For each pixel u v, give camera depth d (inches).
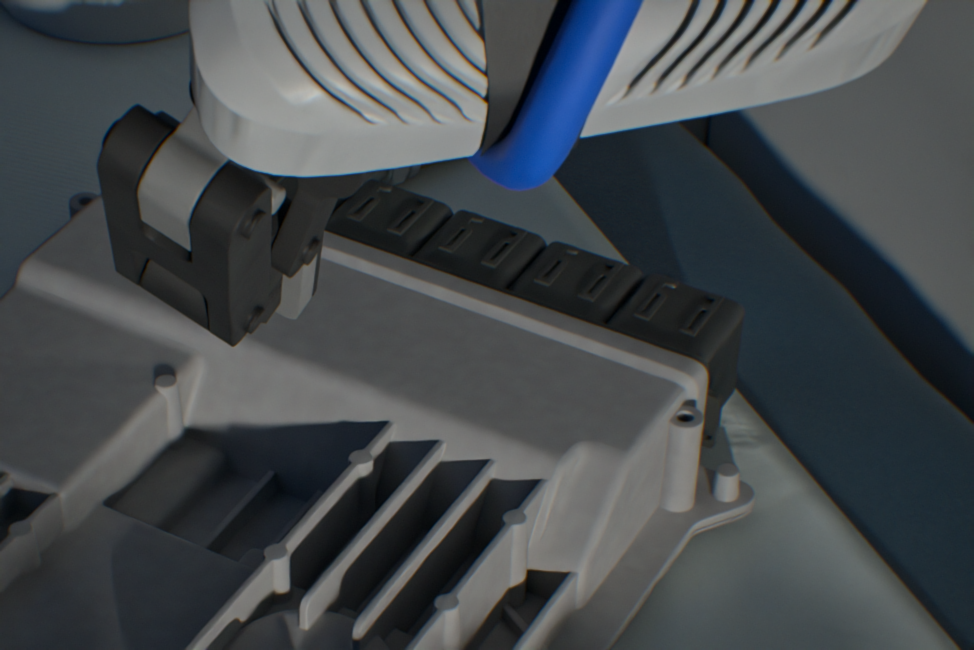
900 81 29.79
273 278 16.71
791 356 27.68
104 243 26.39
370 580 23.48
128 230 14.65
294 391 24.74
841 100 31.25
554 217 29.47
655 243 29.37
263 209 13.97
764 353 27.71
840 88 31.19
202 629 22.01
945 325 30.32
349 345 24.95
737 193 30.31
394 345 24.95
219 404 25.12
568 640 23.43
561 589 23.28
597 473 23.60
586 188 30.20
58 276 26.00
